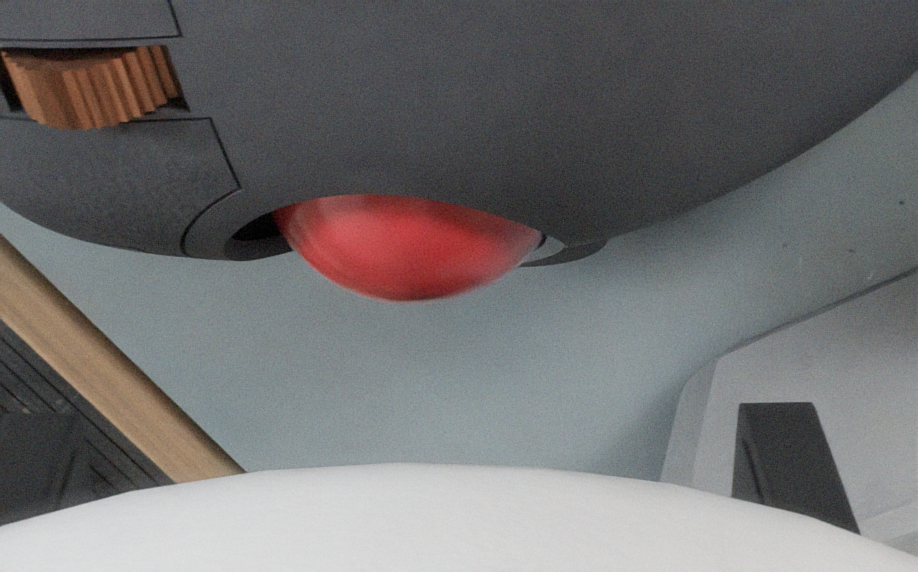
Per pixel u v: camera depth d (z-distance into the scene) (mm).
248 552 67
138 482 1460
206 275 265
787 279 250
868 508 209
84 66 180
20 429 103
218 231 200
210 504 71
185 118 185
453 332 266
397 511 69
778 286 251
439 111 179
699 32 176
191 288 268
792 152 199
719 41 177
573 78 176
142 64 182
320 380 276
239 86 180
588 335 262
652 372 265
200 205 195
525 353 266
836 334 240
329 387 277
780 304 253
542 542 67
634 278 254
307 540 67
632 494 73
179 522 70
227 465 293
